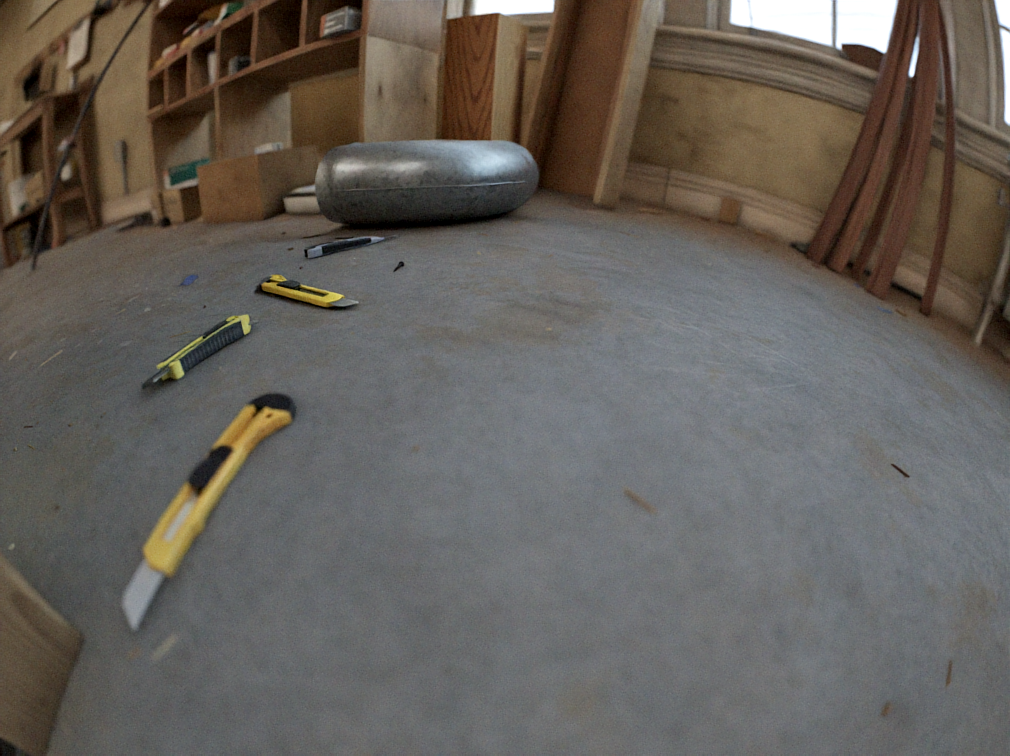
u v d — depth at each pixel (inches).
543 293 17.86
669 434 10.19
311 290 16.34
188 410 9.46
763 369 13.53
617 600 6.27
